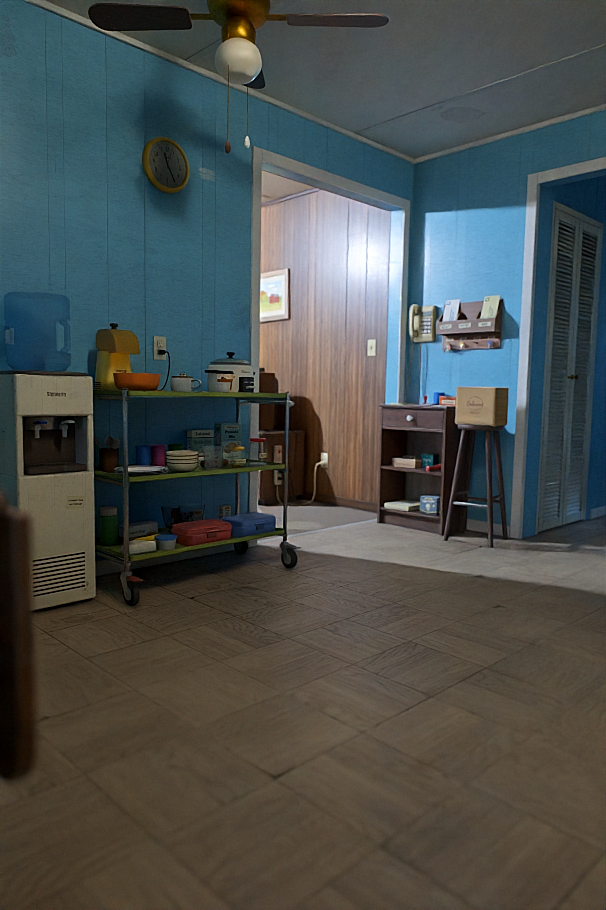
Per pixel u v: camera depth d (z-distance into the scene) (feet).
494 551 12.246
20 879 3.871
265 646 7.478
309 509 16.280
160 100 10.251
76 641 7.523
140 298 10.294
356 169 13.425
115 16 7.695
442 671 6.890
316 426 17.292
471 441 13.318
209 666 6.909
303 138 12.362
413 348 14.961
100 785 4.802
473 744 5.461
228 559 11.307
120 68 9.756
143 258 10.272
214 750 5.297
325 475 17.157
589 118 11.935
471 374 13.940
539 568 11.092
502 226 13.254
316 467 17.376
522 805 4.659
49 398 8.294
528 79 10.860
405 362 15.070
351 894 3.803
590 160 11.925
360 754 5.278
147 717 5.811
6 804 4.564
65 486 8.535
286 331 17.906
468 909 3.708
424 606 8.993
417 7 8.897
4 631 2.602
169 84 10.336
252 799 4.670
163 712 5.906
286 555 10.760
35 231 9.098
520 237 12.996
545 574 10.724
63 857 4.059
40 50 8.946
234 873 3.951
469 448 13.367
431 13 9.031
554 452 14.120
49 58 9.037
